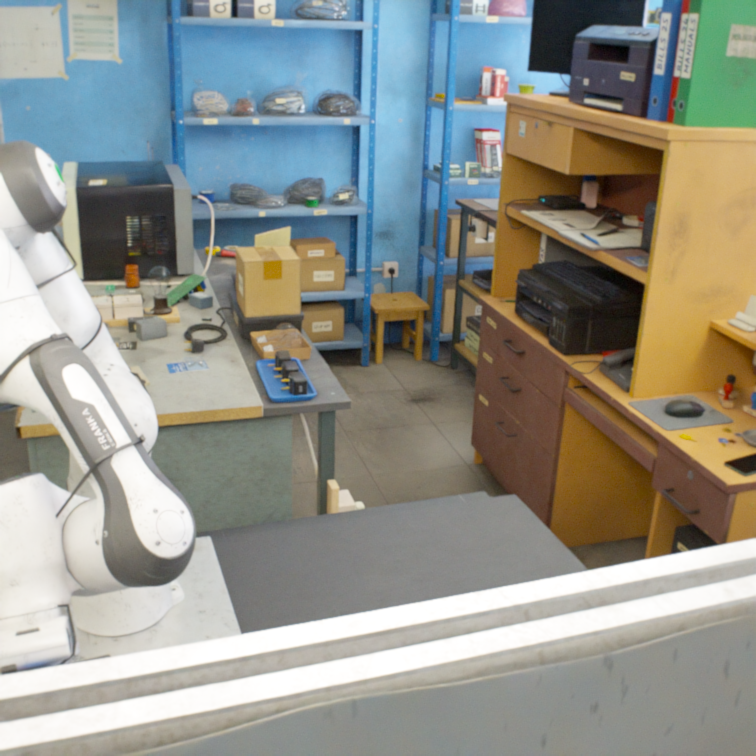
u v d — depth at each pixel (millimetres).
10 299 863
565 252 3181
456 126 4578
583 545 3077
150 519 832
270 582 1424
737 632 366
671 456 2276
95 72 4001
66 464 1913
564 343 2775
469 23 4401
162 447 1962
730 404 2448
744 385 2603
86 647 1241
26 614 810
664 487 2316
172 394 2004
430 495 3367
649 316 2416
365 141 4473
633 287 2960
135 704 307
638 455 2424
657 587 391
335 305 4506
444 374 4516
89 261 2767
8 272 870
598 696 347
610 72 2573
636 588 387
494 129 4593
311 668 328
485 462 3592
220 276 2935
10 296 863
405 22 4312
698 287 2427
